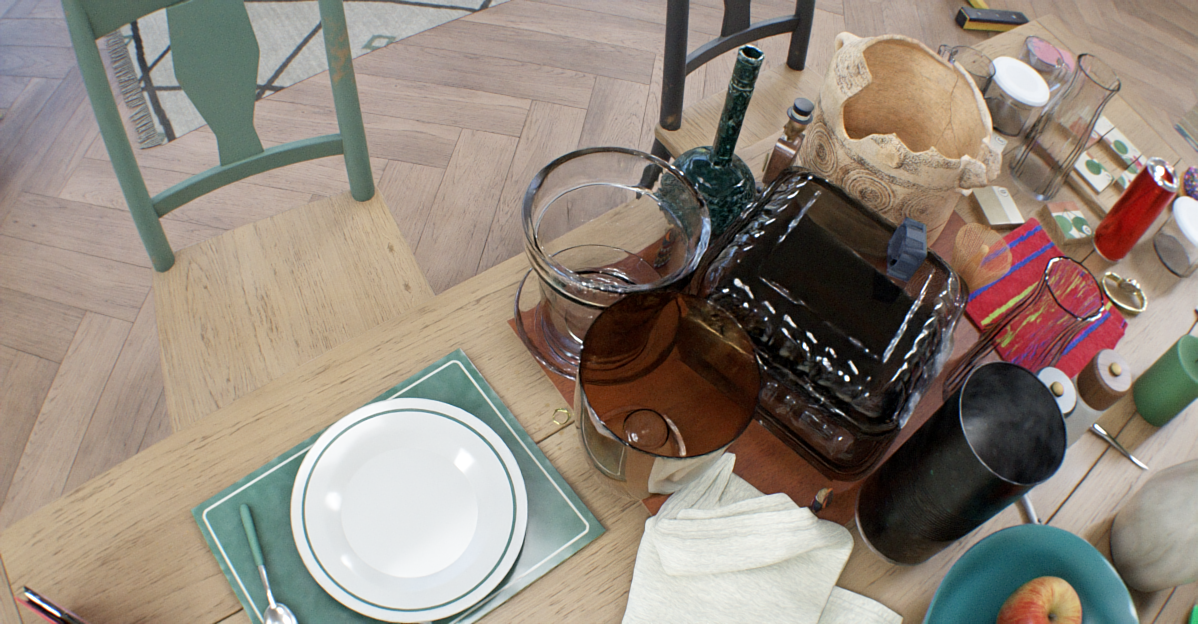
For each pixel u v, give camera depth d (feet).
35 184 5.737
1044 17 4.069
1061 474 2.459
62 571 1.955
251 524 2.090
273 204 5.825
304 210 3.946
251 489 2.168
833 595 2.178
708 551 2.114
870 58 2.846
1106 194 3.246
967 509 1.864
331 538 2.084
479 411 2.380
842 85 2.557
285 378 2.387
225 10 3.058
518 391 2.448
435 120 6.420
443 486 2.225
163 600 1.971
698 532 2.088
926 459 1.926
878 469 2.272
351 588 2.006
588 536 2.211
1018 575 2.137
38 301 5.157
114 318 5.164
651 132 6.569
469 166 6.184
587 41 7.134
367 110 6.424
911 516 2.039
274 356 3.498
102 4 2.688
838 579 2.217
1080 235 3.025
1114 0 9.467
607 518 2.263
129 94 6.343
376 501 2.179
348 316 3.647
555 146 6.379
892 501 2.101
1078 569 2.062
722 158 2.495
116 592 1.956
